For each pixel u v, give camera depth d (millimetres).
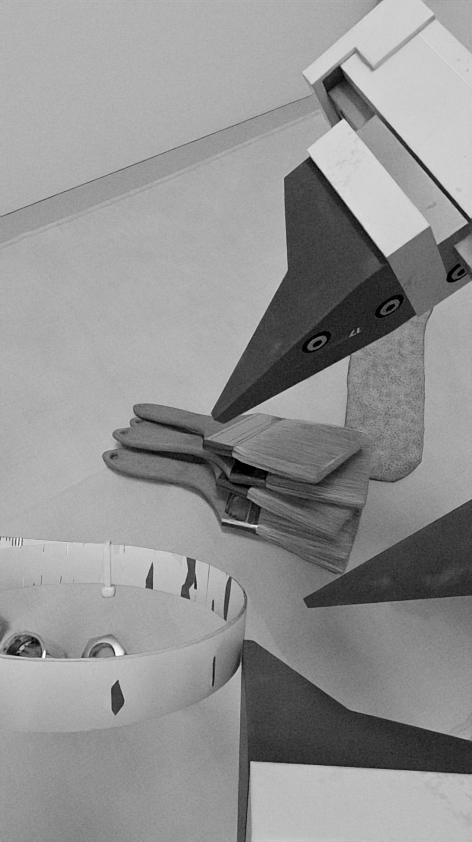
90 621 460
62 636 454
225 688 434
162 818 393
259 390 153
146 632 455
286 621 458
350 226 133
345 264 131
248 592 469
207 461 520
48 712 102
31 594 471
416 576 118
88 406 563
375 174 129
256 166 747
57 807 397
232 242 677
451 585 114
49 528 500
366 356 580
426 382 573
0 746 416
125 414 558
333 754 78
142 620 460
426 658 443
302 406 560
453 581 113
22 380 580
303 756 77
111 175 743
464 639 450
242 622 133
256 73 752
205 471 504
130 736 419
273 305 145
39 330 612
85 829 391
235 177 737
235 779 404
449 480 519
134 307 627
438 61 139
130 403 564
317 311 136
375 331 154
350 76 150
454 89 136
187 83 708
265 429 471
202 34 672
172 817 394
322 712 91
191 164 752
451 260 140
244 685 105
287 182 143
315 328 138
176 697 112
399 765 76
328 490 432
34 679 101
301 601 466
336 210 135
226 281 645
